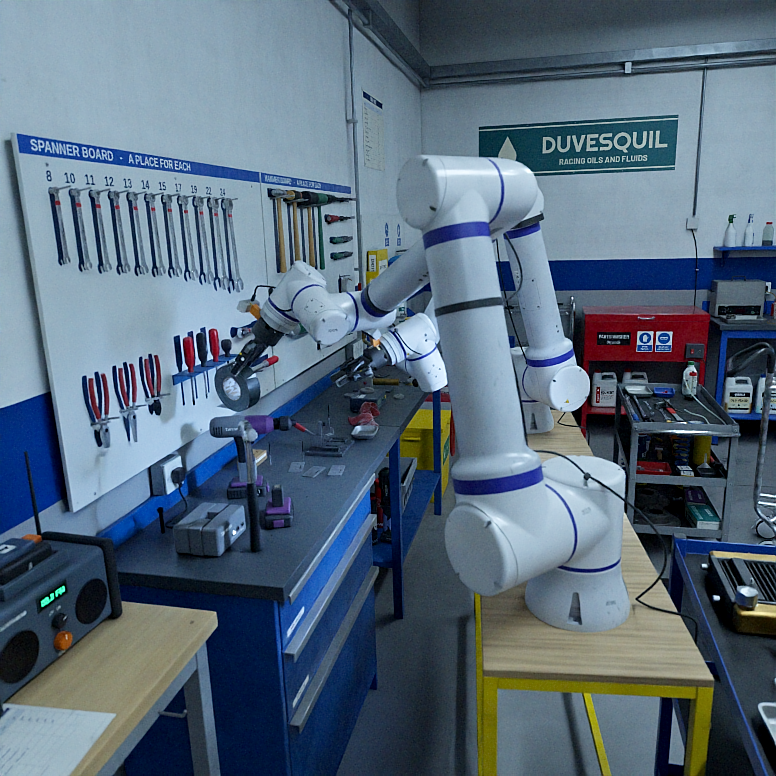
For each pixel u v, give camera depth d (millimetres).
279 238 2531
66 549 1254
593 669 1130
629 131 5121
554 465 1279
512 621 1272
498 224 1211
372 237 3991
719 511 3847
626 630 1234
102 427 1544
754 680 1214
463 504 1138
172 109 1888
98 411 1523
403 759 2136
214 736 1424
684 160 5088
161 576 1526
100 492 1575
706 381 5436
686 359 4869
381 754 2159
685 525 3310
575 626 1233
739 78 4880
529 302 2117
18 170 1315
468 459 1137
